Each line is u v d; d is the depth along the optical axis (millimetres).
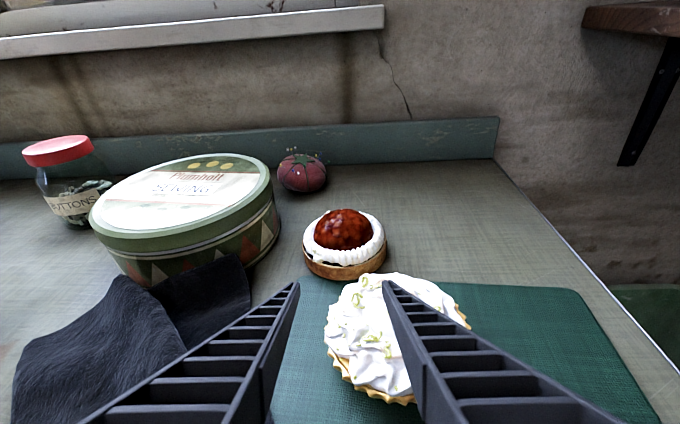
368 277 236
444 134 445
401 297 132
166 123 482
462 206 362
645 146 464
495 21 389
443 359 83
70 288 293
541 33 393
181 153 482
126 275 257
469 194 383
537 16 384
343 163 477
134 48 401
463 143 451
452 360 83
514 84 427
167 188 305
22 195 471
